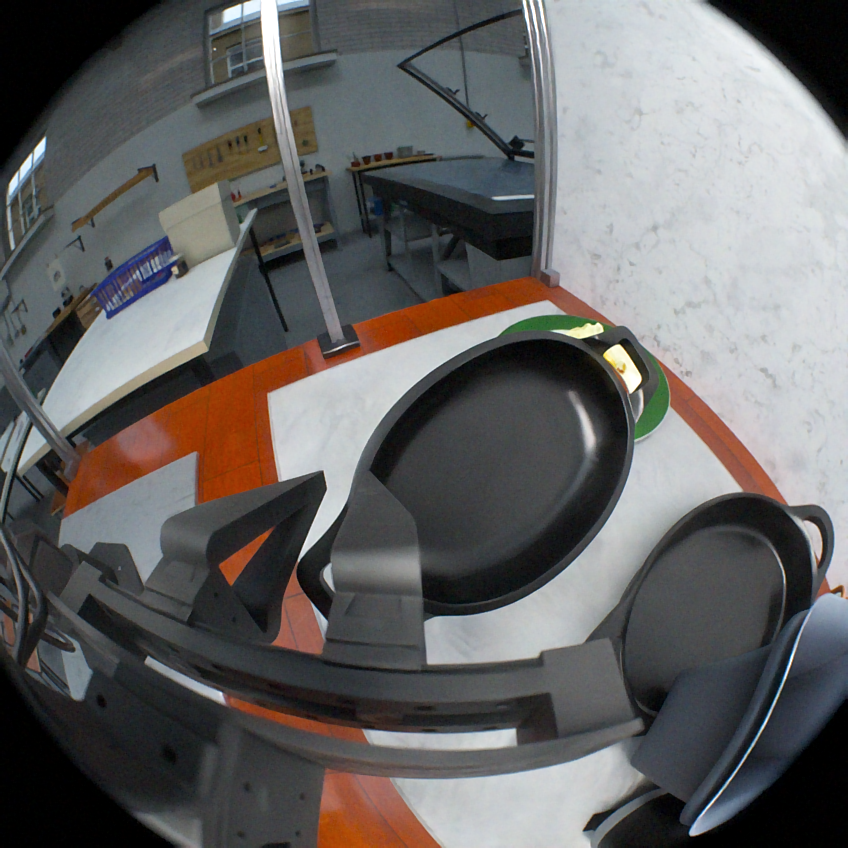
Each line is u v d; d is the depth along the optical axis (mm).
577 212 463
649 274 391
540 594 256
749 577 206
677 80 142
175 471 364
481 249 1114
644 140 265
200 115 1724
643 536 274
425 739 177
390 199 1831
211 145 2070
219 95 1593
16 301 1317
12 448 677
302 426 409
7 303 1150
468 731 58
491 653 226
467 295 587
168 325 591
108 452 414
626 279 438
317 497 135
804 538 169
